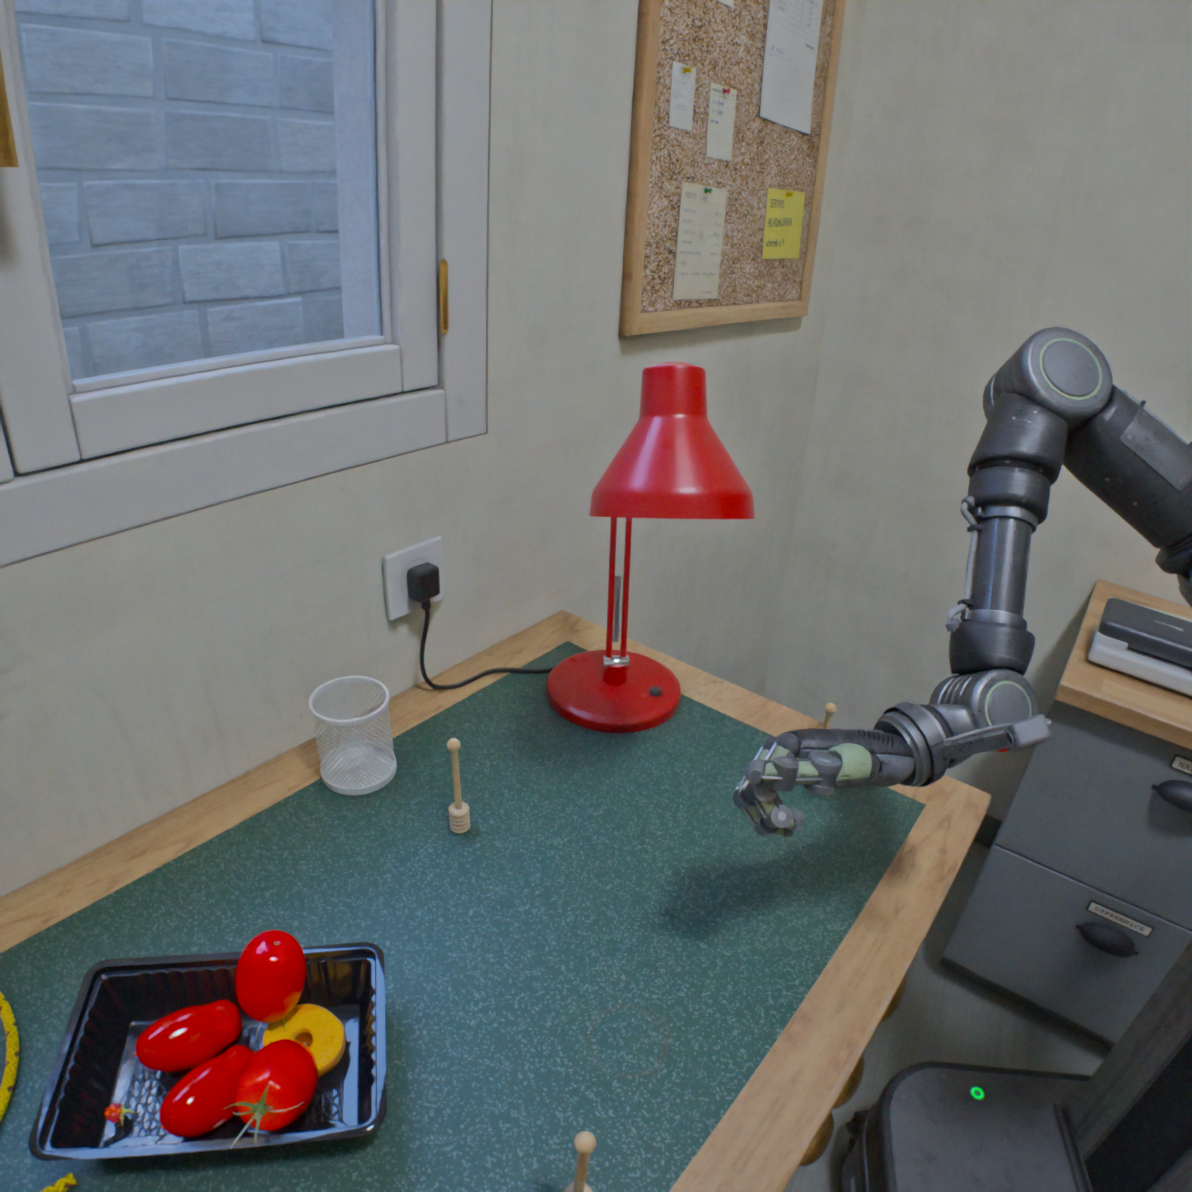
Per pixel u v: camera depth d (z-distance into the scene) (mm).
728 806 795
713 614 1623
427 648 973
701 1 948
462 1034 545
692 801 800
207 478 668
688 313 1154
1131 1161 763
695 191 1078
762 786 511
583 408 1064
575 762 849
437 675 990
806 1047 546
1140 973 1119
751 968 613
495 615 1059
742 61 1064
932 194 1384
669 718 932
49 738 616
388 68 683
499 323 889
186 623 695
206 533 684
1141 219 1177
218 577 708
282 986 488
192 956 530
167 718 707
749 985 597
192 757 743
